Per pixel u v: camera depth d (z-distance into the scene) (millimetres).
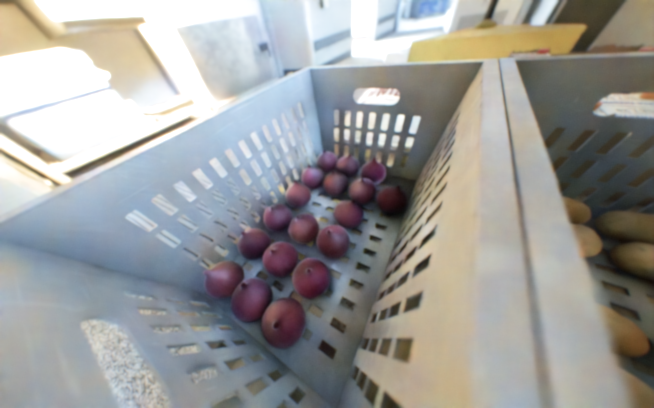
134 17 860
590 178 312
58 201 182
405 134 419
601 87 252
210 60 1500
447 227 135
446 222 142
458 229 116
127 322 158
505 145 140
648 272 254
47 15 726
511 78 229
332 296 310
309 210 453
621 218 296
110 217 216
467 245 98
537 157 126
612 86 247
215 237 335
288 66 2119
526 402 55
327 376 243
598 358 59
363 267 485
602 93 254
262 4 1722
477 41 682
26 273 144
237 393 156
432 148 409
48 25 783
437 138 391
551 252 83
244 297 269
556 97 277
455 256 105
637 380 180
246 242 341
